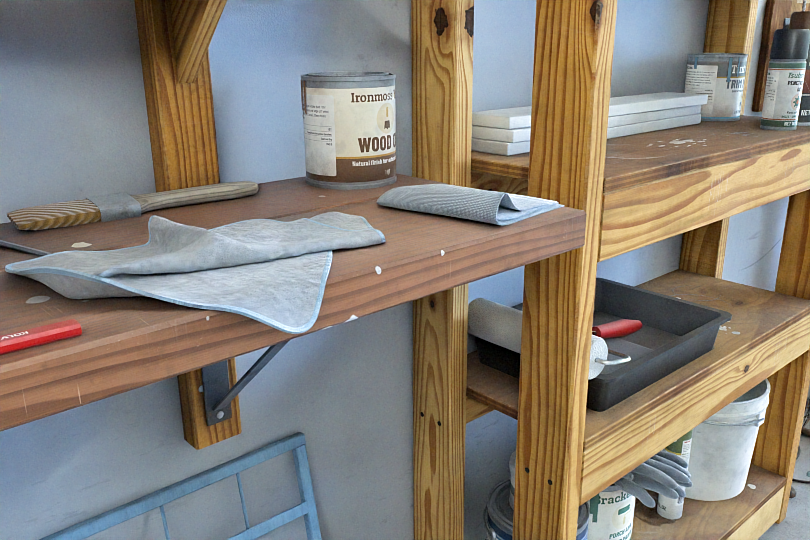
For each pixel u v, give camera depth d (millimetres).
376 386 1156
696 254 1689
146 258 532
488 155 1069
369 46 998
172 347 464
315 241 591
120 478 898
